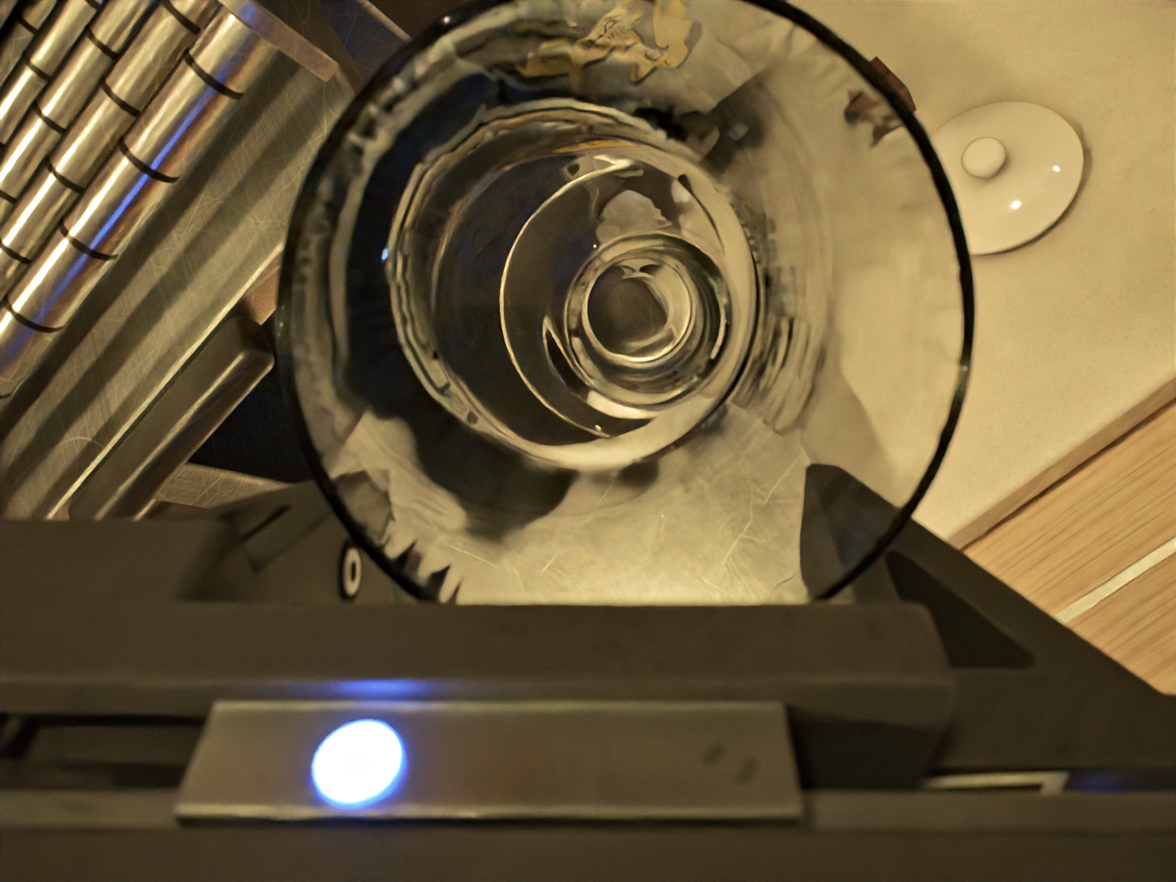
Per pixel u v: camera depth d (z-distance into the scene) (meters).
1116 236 0.367
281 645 0.060
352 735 0.056
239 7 0.188
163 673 0.058
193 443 0.262
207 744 0.056
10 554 0.067
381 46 0.533
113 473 0.270
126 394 0.297
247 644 0.060
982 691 0.085
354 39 0.537
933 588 0.098
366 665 0.058
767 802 0.053
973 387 0.385
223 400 0.254
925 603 0.101
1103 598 0.382
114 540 0.068
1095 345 0.362
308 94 0.276
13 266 0.252
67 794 0.059
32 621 0.062
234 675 0.058
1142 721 0.082
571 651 0.059
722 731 0.057
